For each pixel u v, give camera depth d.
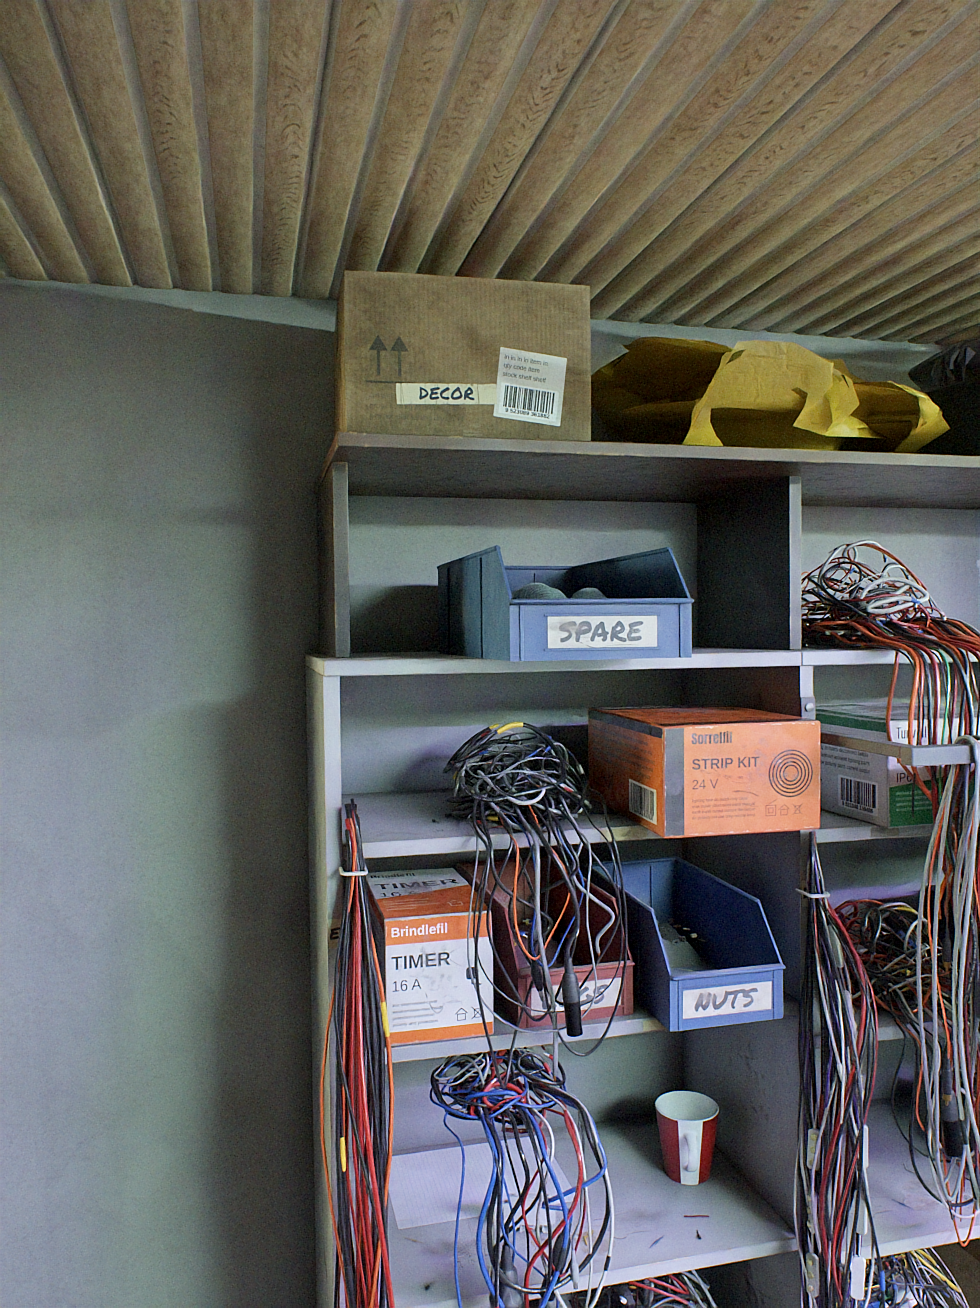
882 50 0.815
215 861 1.406
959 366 1.446
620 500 1.524
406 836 1.134
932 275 1.347
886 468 1.241
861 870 1.653
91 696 1.359
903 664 1.663
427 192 1.074
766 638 1.357
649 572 1.121
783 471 1.256
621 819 1.220
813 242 1.225
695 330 1.567
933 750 1.025
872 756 1.265
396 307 1.124
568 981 1.089
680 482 1.342
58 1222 1.367
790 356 1.133
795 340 1.610
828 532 1.635
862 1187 1.149
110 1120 1.380
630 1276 1.194
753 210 1.129
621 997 1.199
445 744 1.472
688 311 1.501
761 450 1.171
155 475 1.372
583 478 1.296
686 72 0.844
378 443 1.059
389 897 1.201
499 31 0.784
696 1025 1.157
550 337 1.163
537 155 0.993
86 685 1.357
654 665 1.172
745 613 1.413
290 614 1.423
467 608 1.164
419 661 1.102
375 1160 1.045
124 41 0.799
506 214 1.132
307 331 1.418
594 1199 1.336
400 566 1.460
